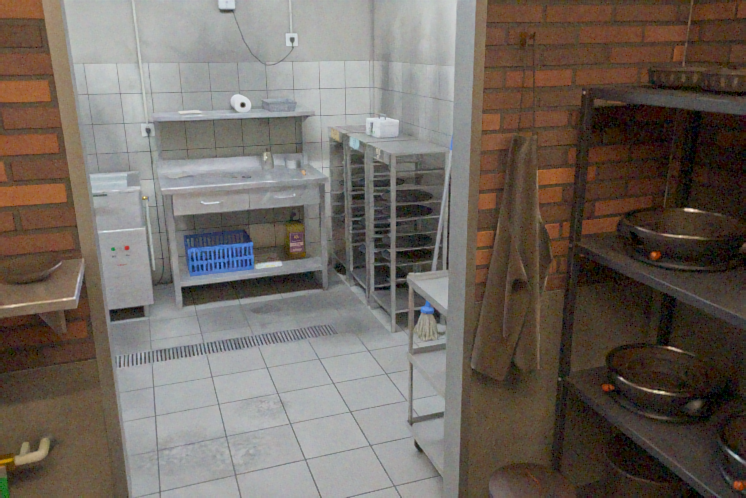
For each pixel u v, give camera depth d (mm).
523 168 2061
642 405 2049
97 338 1823
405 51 4445
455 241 2213
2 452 1828
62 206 1706
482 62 1979
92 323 1807
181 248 4960
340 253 5231
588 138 2050
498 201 2141
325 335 4091
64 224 1716
